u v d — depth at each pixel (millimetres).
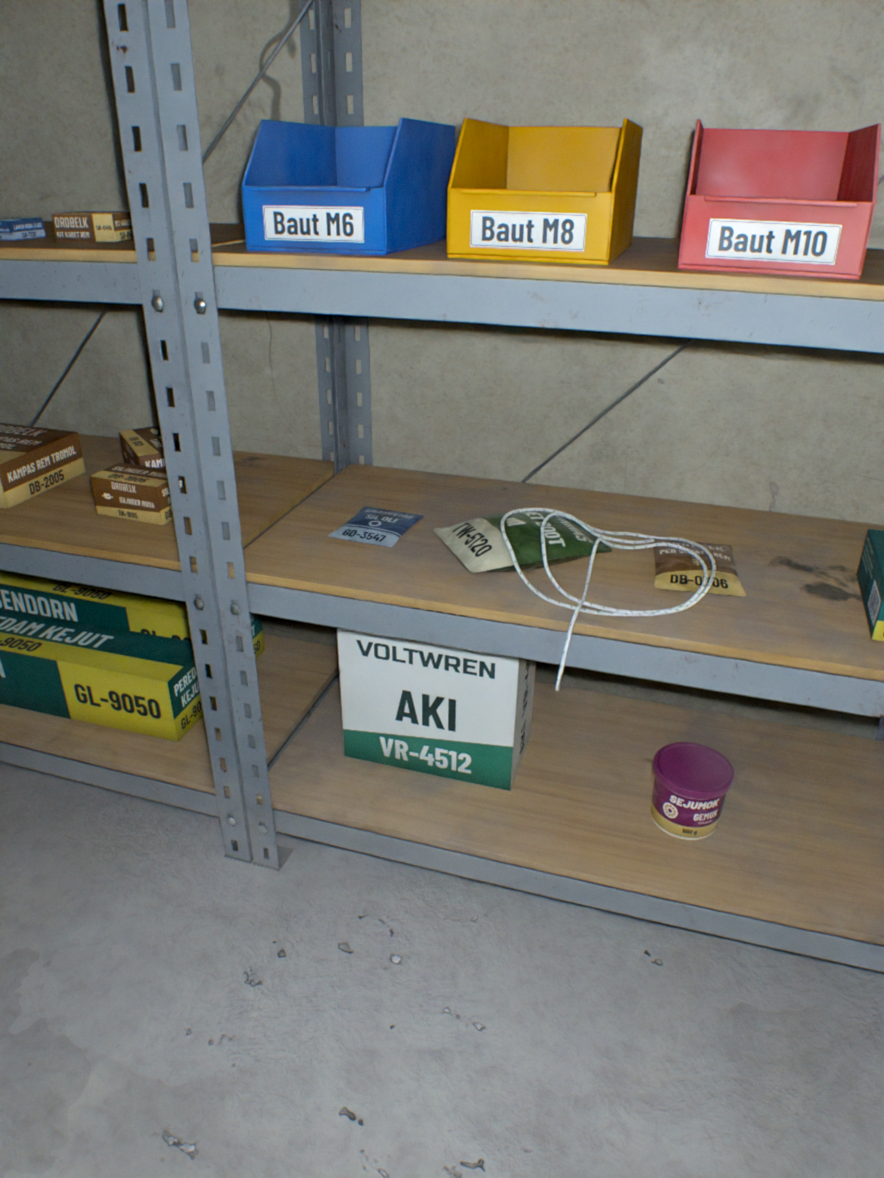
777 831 1076
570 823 1089
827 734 1262
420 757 1165
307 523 1088
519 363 1173
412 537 1051
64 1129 843
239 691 1039
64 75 1177
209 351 840
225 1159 821
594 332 1124
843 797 1135
